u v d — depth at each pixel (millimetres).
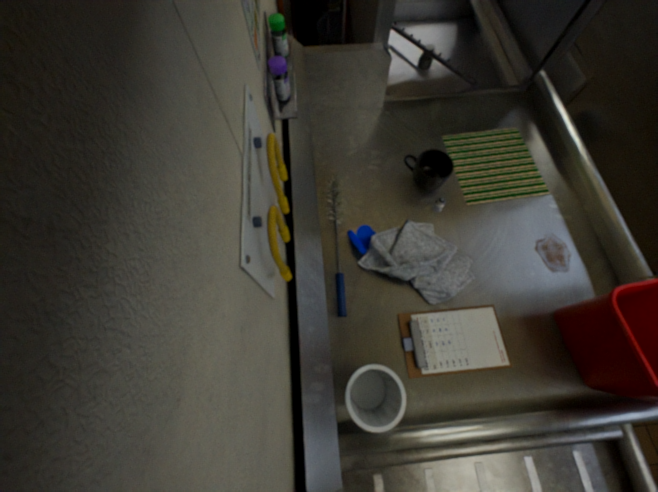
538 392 658
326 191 855
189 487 132
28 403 66
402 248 751
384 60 825
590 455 625
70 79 86
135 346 104
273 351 350
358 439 561
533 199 848
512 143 925
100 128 96
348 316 719
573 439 594
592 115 1558
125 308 101
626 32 1359
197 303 157
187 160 160
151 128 127
